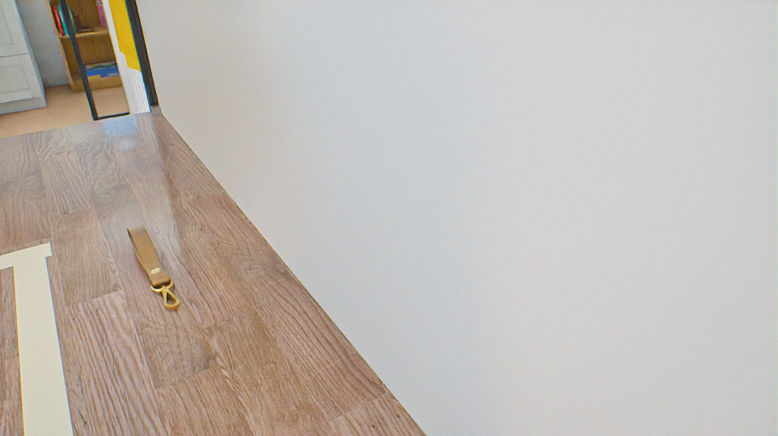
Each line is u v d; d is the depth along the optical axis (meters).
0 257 0.732
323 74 0.457
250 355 0.565
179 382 0.535
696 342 0.224
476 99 0.300
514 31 0.263
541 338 0.308
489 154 0.303
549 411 0.320
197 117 0.922
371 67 0.387
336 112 0.455
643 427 0.261
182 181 0.924
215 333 0.595
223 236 0.769
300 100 0.515
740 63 0.181
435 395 0.441
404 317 0.451
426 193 0.370
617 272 0.249
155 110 1.210
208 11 0.696
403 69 0.353
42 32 3.869
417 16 0.325
